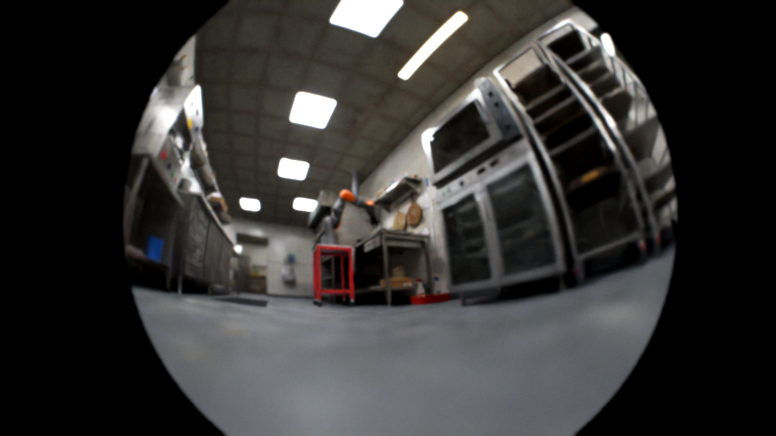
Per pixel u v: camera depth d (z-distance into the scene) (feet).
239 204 17.189
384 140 12.035
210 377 0.398
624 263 2.354
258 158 11.562
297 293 21.861
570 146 2.757
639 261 1.640
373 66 7.117
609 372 0.247
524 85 3.617
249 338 1.302
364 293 10.922
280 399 0.483
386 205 12.248
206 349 0.679
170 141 1.986
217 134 8.278
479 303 4.338
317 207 11.772
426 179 9.508
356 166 14.337
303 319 3.228
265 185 14.879
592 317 0.876
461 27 5.198
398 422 0.434
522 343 1.019
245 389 0.455
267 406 0.396
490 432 0.290
